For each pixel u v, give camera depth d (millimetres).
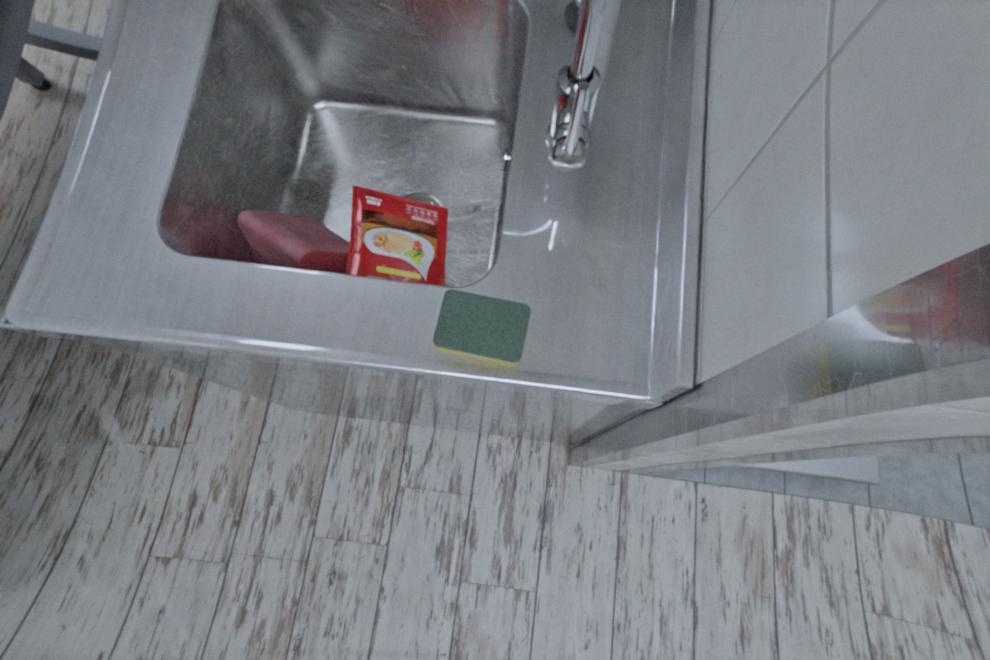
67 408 1495
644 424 671
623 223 645
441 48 839
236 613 1363
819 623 1353
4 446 1473
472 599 1366
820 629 1350
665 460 866
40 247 637
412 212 888
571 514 1416
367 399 929
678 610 1358
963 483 1437
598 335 610
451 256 907
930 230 238
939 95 249
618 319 615
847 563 1386
